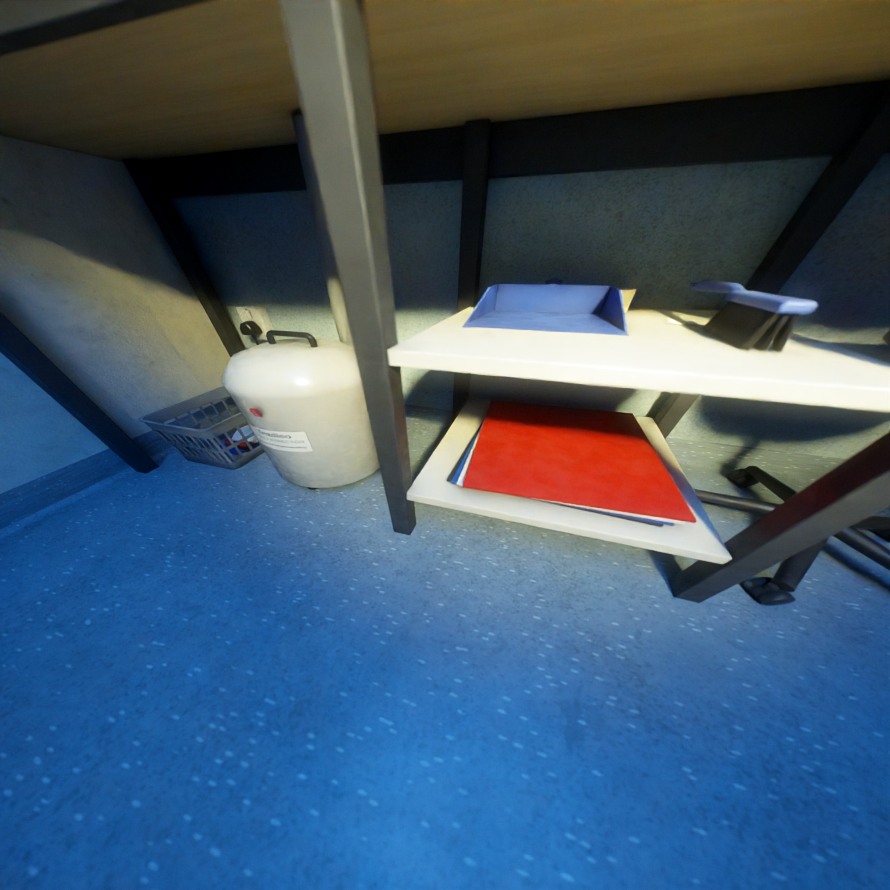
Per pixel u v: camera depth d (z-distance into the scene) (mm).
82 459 772
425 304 794
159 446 930
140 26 295
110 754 372
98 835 319
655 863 305
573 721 398
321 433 627
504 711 407
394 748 376
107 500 762
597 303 545
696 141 457
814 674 443
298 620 509
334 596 545
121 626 501
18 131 537
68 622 506
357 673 444
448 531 675
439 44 319
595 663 455
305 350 583
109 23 229
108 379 782
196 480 831
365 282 296
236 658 461
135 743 380
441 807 336
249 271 868
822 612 520
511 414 778
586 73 370
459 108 456
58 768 361
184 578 576
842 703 414
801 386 259
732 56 339
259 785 350
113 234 725
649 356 324
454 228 659
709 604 533
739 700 417
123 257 752
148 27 296
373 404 410
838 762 366
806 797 342
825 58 342
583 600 539
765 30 300
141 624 504
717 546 453
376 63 351
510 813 332
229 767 362
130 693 424
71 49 327
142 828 323
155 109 458
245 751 374
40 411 685
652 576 579
